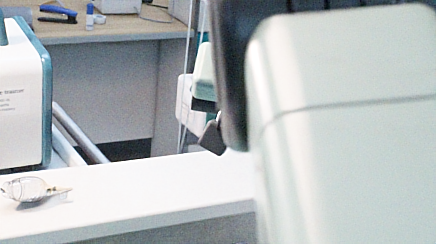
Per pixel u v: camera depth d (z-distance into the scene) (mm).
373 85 262
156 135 3568
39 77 1330
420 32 278
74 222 1104
